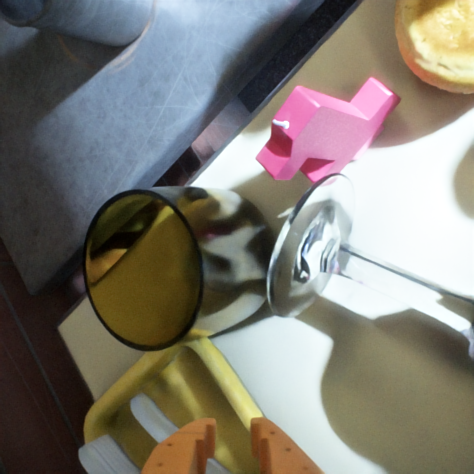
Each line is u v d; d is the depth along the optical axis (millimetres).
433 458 266
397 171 267
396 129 266
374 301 277
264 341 315
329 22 1038
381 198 272
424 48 221
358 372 285
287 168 222
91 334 397
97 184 383
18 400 403
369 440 284
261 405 319
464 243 252
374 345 279
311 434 302
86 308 398
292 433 309
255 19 305
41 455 389
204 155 873
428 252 261
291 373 307
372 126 251
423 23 221
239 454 328
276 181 304
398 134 265
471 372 254
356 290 282
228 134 995
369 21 270
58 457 396
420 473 270
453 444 260
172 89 341
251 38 307
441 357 261
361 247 279
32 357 433
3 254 478
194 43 329
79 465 403
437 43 218
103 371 392
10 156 436
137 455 369
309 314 298
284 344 308
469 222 250
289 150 213
